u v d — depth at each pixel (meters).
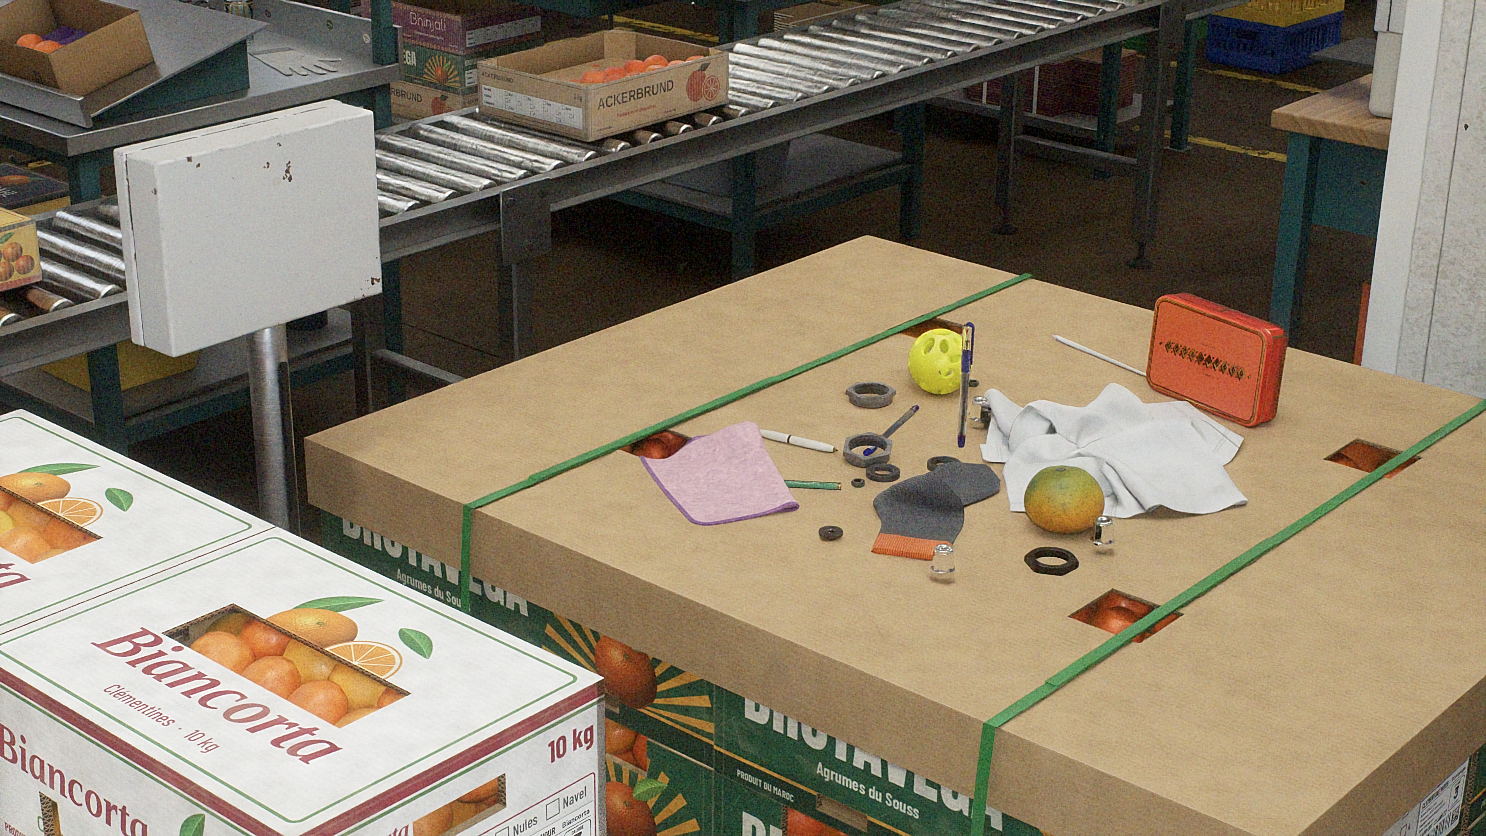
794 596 2.135
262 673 1.724
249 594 1.824
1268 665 2.018
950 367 2.582
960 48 4.934
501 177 3.981
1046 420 2.438
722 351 2.746
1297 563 2.213
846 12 7.259
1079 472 2.253
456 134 4.191
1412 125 2.739
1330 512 2.325
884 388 2.608
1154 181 5.612
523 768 1.656
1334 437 2.512
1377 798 1.875
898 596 2.137
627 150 4.143
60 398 4.145
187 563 1.875
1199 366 2.574
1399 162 2.764
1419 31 2.698
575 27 8.196
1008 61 5.028
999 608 2.116
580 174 4.068
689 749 2.207
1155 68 5.498
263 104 4.067
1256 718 1.929
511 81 4.233
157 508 1.976
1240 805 1.800
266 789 1.549
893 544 2.225
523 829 1.675
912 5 5.319
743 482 2.358
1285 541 2.259
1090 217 6.100
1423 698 1.965
